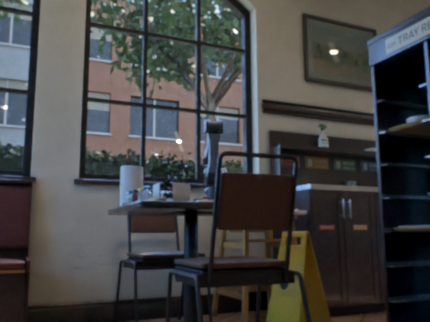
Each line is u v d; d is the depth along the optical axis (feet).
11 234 9.176
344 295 10.547
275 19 13.061
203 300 10.896
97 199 10.285
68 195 10.042
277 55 12.906
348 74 13.838
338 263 10.624
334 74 13.611
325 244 10.552
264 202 5.801
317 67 13.384
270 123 12.479
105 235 10.243
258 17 12.827
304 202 10.677
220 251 10.797
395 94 7.676
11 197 9.338
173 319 10.293
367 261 10.979
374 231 11.184
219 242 11.352
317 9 13.761
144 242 10.582
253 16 12.916
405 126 7.032
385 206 7.230
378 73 7.585
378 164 7.329
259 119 12.353
